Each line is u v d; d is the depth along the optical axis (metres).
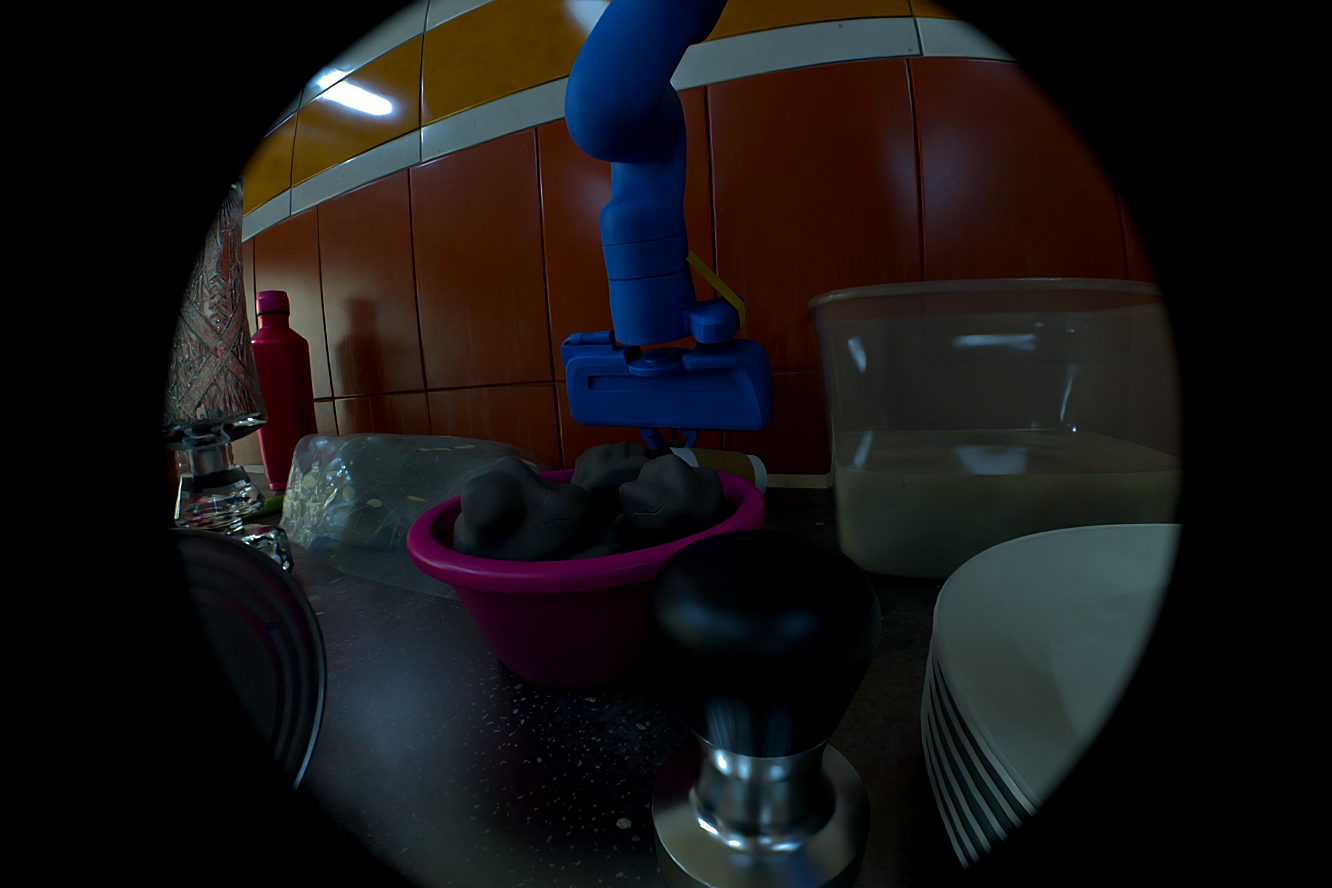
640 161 0.334
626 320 0.361
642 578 0.142
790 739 0.083
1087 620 0.137
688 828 0.100
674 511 0.179
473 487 0.171
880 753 0.138
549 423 0.561
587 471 0.242
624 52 0.258
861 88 0.400
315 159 0.606
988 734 0.083
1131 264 0.355
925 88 0.383
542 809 0.125
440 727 0.159
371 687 0.181
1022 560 0.165
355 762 0.138
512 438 0.580
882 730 0.148
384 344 0.617
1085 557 0.166
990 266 0.398
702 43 0.434
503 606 0.156
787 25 0.406
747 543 0.099
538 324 0.542
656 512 0.179
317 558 0.333
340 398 0.665
